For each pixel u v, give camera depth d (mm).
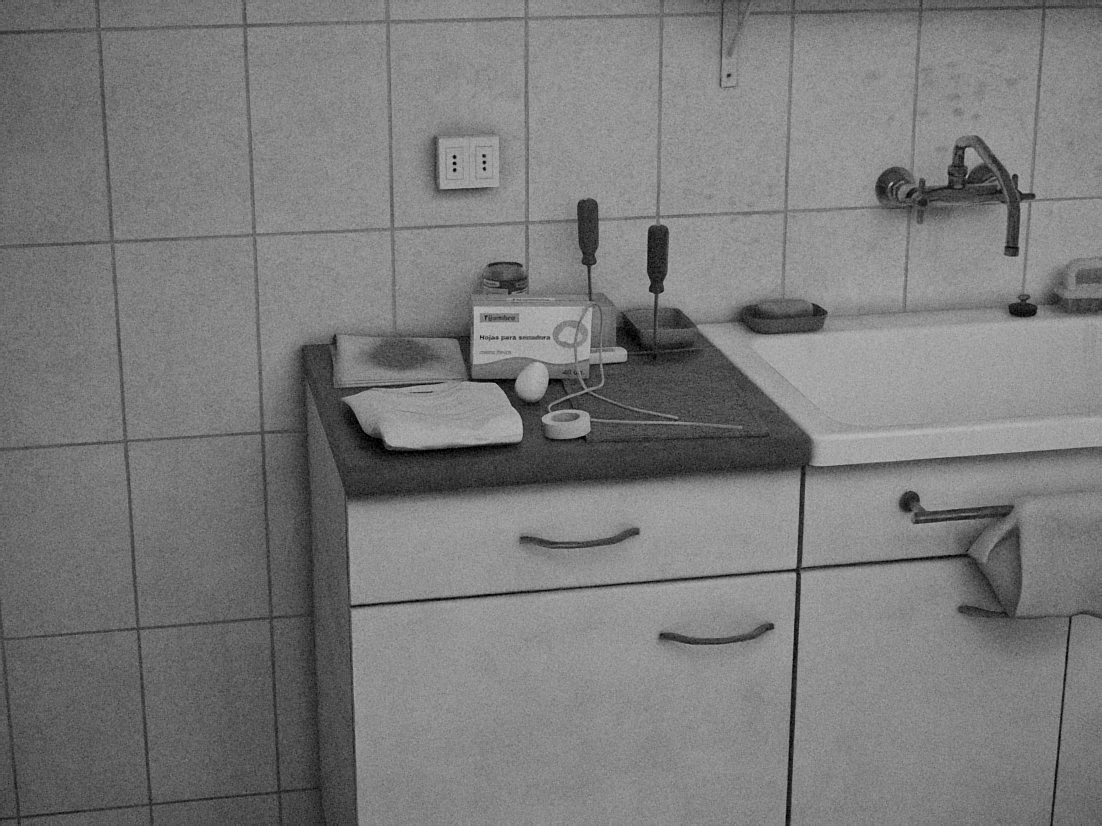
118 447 2977
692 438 2573
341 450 2526
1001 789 2837
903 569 2696
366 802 2632
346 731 2699
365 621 2554
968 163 3124
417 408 2596
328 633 2879
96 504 2996
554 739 2662
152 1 2793
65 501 2984
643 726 2685
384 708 2597
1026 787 2845
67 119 2817
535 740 2657
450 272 3002
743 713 2711
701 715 2698
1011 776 2834
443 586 2562
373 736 2605
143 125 2842
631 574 2613
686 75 2986
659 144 3011
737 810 2756
